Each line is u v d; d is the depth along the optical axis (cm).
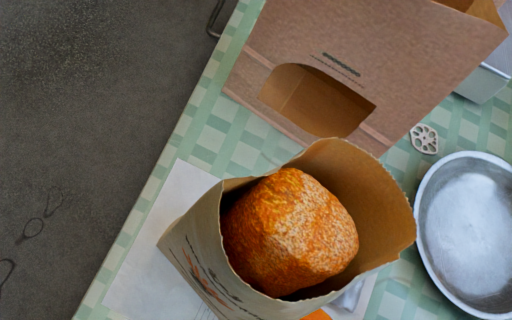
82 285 137.2
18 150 155.3
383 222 38.9
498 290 61.3
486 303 60.1
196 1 180.7
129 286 63.6
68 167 152.8
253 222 40.3
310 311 39.3
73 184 150.4
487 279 62.2
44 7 179.3
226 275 38.6
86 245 142.3
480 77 69.7
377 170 37.7
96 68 168.2
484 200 67.6
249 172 70.5
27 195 148.9
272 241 38.7
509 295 60.3
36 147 155.7
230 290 41.6
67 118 160.1
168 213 67.9
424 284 62.6
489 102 75.3
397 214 37.0
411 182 69.4
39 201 148.1
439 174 67.5
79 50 171.3
